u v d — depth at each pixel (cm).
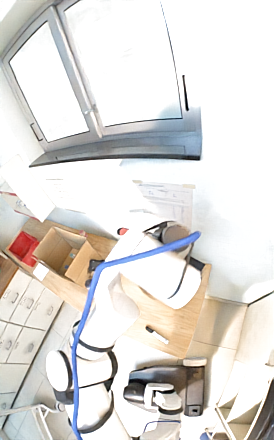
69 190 78.8
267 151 27.8
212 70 20.2
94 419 11.6
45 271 96.4
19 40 25.0
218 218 52.5
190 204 53.2
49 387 92.6
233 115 25.9
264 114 22.1
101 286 19.1
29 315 112.9
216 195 45.4
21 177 74.6
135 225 79.7
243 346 81.6
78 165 60.0
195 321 60.1
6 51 28.3
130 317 19.7
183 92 35.2
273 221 41.5
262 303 82.8
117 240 105.2
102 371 20.0
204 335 113.6
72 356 17.1
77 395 12.9
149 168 48.2
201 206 51.7
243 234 52.7
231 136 29.8
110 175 57.8
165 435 22.1
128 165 50.5
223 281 92.7
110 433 9.9
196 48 17.6
